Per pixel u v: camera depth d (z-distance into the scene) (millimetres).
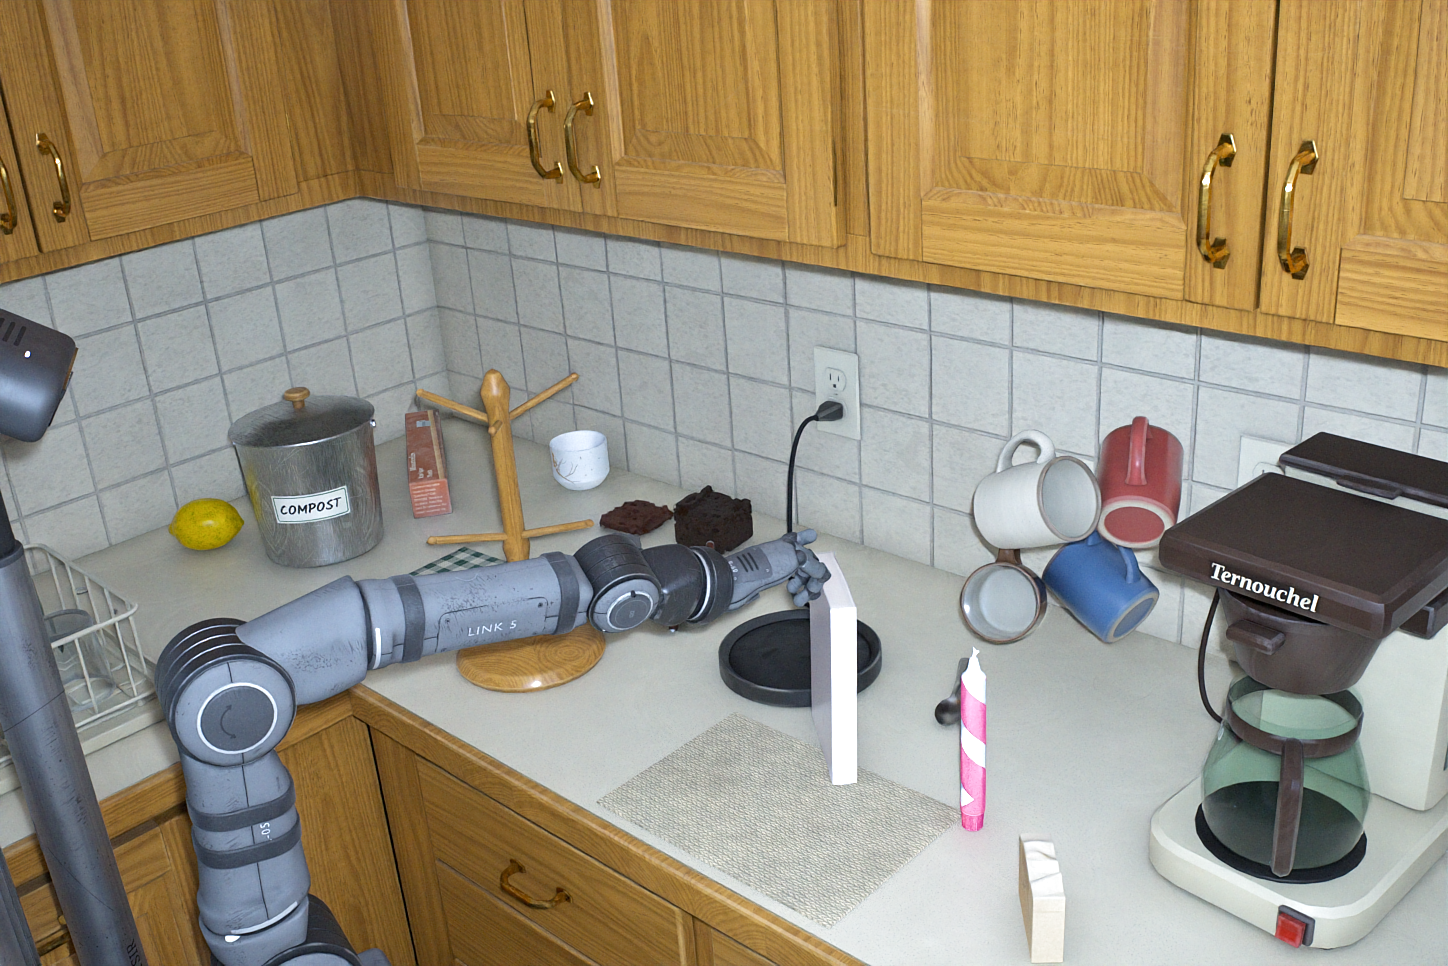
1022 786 1333
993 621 1485
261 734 988
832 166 1264
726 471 1975
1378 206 952
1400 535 1053
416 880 1741
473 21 1540
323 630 1006
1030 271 1156
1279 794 1052
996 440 1633
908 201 1217
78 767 1117
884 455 1761
